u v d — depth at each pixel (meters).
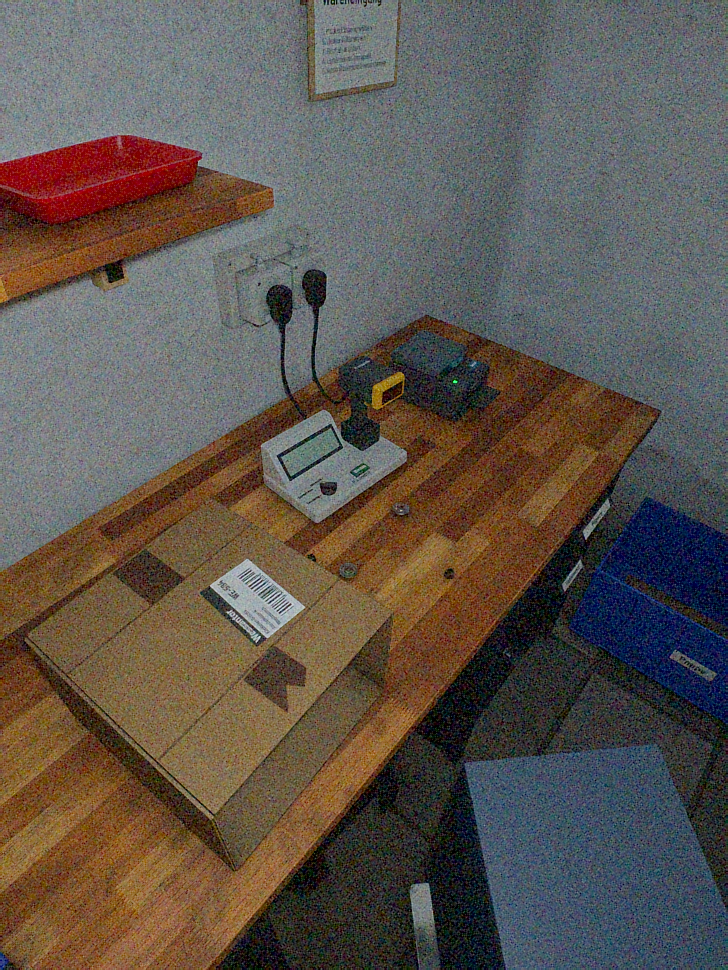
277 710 0.579
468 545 0.980
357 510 1.030
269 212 1.049
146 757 0.545
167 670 0.606
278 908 1.297
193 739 0.555
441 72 1.224
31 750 0.713
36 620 0.848
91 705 0.579
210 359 1.110
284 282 1.039
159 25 0.752
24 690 0.769
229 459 1.117
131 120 0.786
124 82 0.754
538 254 1.780
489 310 1.947
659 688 1.718
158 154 0.696
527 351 1.979
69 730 0.733
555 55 1.459
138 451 1.075
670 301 1.600
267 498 1.045
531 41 1.419
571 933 0.611
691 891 0.641
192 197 0.636
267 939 0.818
